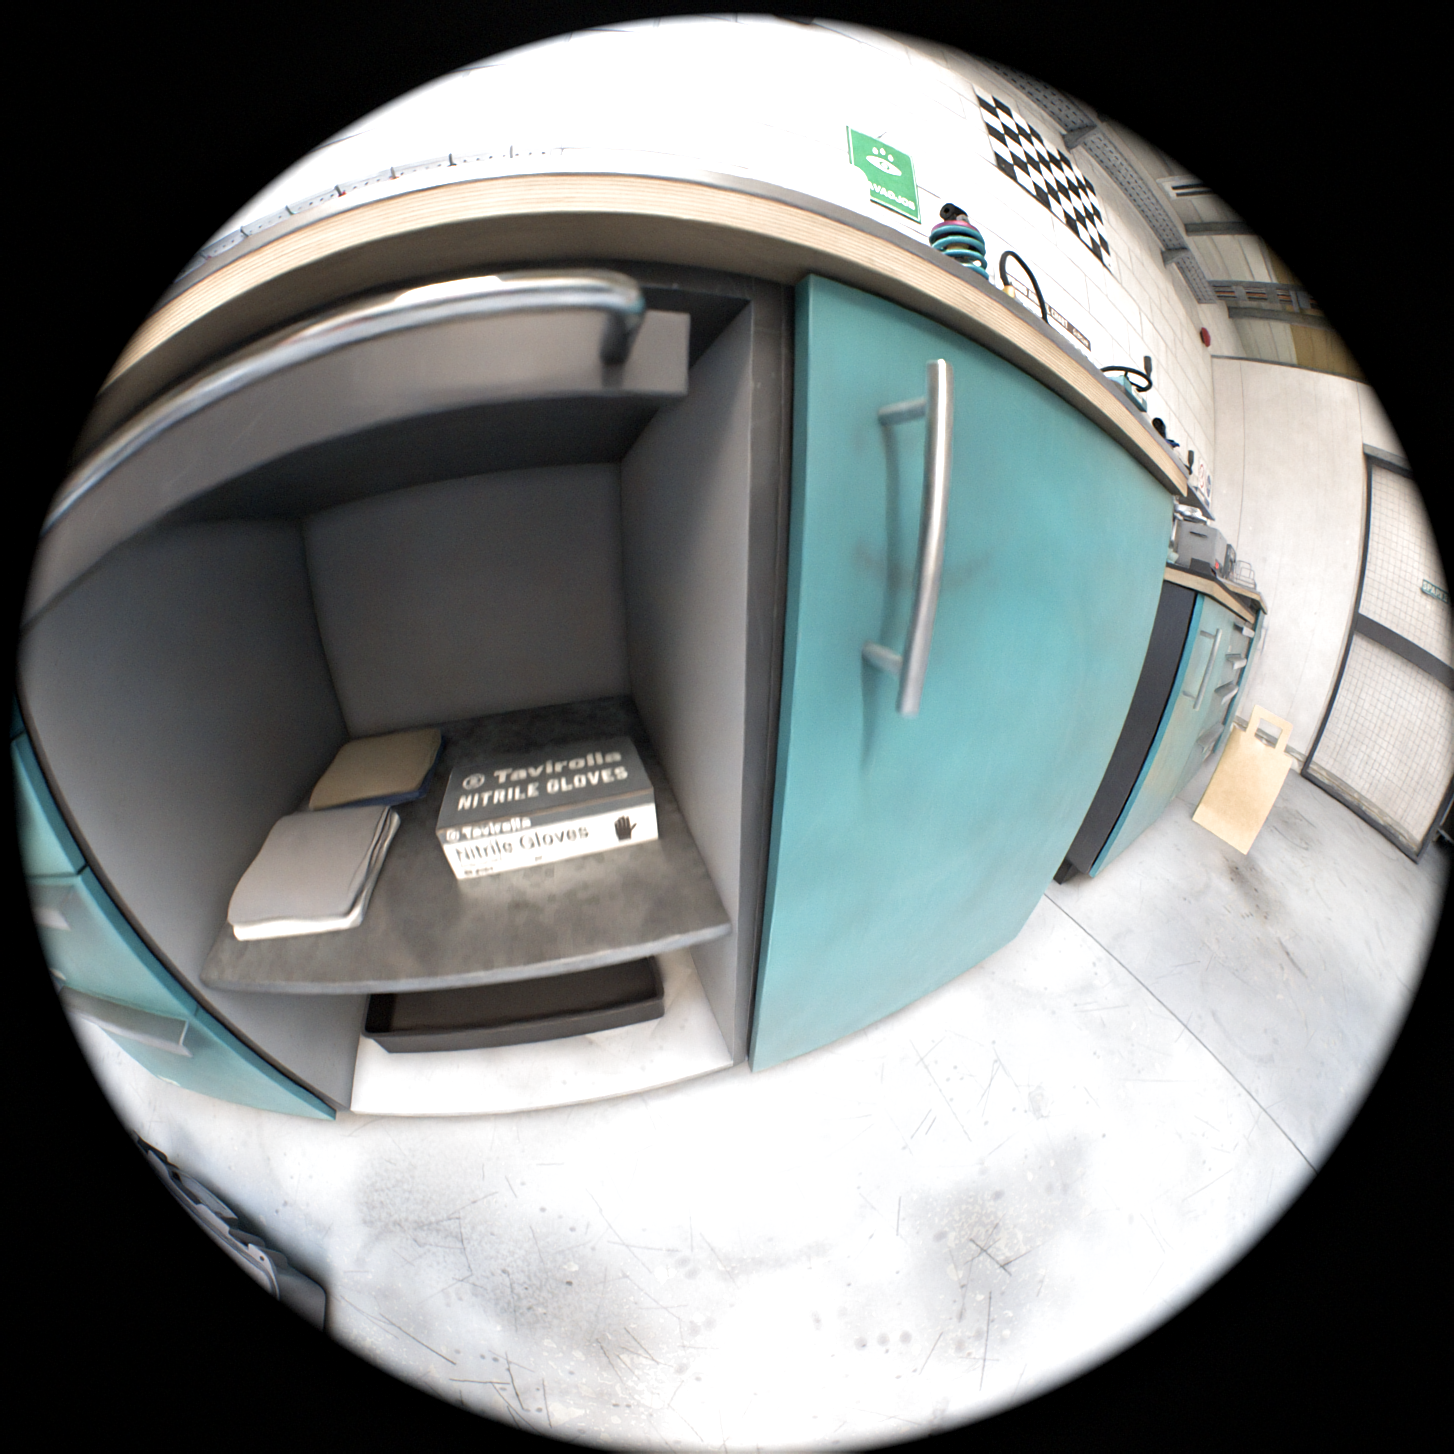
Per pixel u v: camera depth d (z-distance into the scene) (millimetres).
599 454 530
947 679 262
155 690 167
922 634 182
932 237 267
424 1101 354
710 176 75
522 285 63
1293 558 1060
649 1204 348
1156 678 584
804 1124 465
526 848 383
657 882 387
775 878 289
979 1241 252
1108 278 626
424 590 583
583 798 394
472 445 359
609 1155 408
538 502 596
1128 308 710
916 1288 211
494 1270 207
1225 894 696
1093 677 349
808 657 217
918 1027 600
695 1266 268
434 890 347
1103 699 381
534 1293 192
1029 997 613
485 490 553
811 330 138
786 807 258
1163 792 816
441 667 650
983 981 665
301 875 291
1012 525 226
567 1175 369
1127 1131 317
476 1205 290
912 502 196
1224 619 580
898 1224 306
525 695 734
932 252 113
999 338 150
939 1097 478
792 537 196
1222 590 464
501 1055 451
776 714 252
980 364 167
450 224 58
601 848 420
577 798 393
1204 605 464
